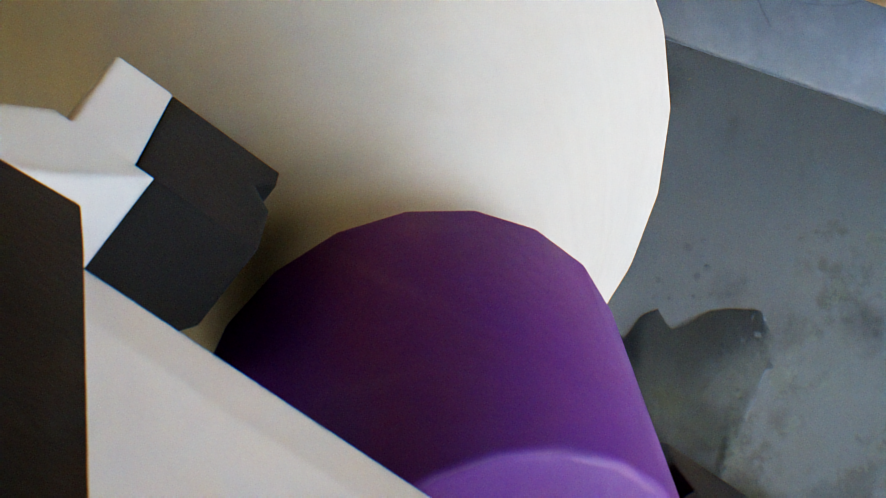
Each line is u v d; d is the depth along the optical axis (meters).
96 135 0.094
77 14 0.125
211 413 0.058
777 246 1.337
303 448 0.061
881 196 1.337
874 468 1.311
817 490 1.312
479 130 0.121
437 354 0.095
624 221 0.143
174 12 0.122
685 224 1.344
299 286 0.103
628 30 0.145
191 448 0.055
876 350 1.322
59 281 0.055
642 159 0.147
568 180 0.127
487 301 0.099
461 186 0.116
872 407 1.317
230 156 0.106
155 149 0.098
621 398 0.098
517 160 0.122
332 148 0.116
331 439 0.064
